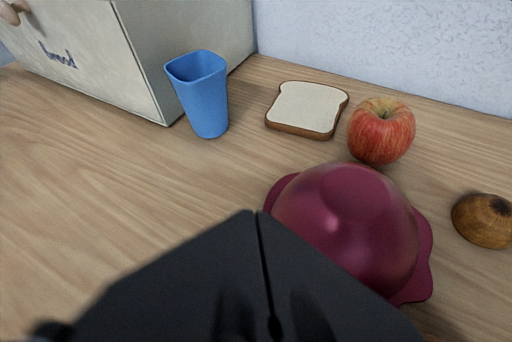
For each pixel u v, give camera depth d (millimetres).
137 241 279
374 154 297
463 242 261
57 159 362
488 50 344
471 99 392
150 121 404
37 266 267
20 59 489
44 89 476
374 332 52
